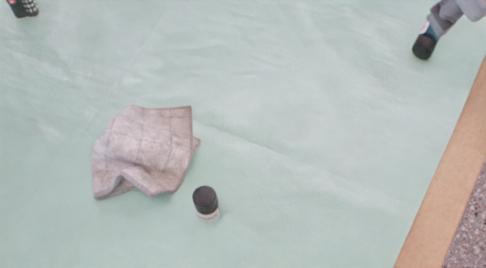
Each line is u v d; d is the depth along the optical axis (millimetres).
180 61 878
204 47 887
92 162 802
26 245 775
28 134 831
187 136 821
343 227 794
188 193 806
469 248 1740
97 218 791
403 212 802
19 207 793
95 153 787
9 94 852
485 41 899
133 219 791
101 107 846
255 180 814
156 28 896
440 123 851
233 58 882
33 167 814
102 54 879
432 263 780
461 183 821
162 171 802
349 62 884
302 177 817
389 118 852
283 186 812
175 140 804
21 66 868
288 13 911
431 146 838
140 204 799
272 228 791
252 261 775
